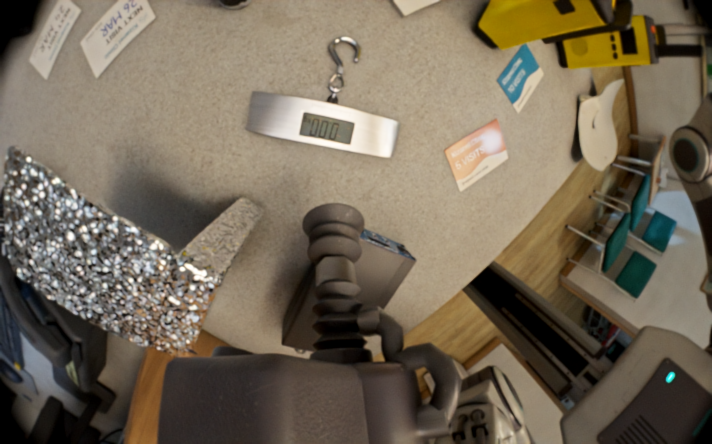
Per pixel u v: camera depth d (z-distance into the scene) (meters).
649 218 1.256
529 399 1.262
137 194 0.160
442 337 1.588
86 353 0.139
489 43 0.179
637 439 0.097
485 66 0.195
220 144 0.170
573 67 0.193
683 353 0.110
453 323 1.549
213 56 0.138
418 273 0.277
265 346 0.267
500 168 0.249
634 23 0.085
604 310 1.315
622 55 0.121
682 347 0.117
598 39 0.137
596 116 0.260
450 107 0.206
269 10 0.134
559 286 1.912
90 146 0.125
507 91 0.211
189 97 0.146
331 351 0.051
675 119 0.833
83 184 0.134
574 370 0.334
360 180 0.214
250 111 0.160
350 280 0.070
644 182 1.084
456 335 1.633
